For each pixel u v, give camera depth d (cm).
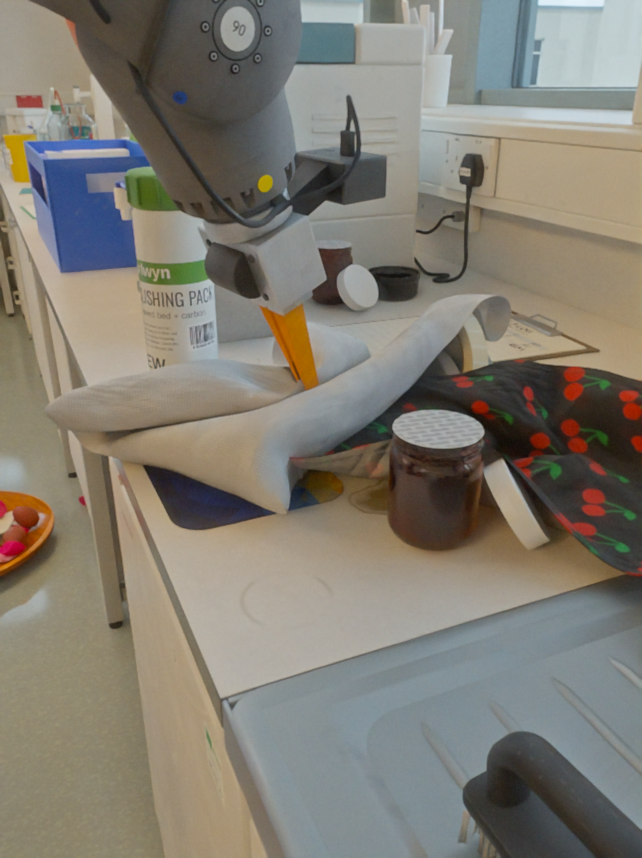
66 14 38.4
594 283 113.6
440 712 43.1
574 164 105.3
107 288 130.3
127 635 183.7
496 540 58.4
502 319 81.6
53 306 120.7
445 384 72.7
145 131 48.3
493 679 45.5
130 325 110.5
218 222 54.4
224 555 56.7
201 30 39.9
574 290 117.7
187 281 70.8
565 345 99.8
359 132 56.1
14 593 199.2
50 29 448.2
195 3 39.1
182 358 73.7
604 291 112.0
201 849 79.5
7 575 206.4
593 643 48.4
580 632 48.7
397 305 119.8
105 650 179.0
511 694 44.4
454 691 44.6
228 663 46.2
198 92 42.2
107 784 145.2
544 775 31.1
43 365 284.7
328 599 51.9
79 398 66.1
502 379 71.5
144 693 111.6
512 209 118.9
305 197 54.4
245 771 40.2
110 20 38.5
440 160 135.1
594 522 60.5
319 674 44.8
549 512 58.9
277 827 35.9
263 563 55.8
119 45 39.5
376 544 58.0
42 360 285.1
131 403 66.3
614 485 64.9
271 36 42.3
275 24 42.2
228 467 60.2
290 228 54.5
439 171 136.0
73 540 221.9
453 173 130.3
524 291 127.2
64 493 247.2
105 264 143.0
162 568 56.6
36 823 137.9
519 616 49.5
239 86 42.9
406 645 47.0
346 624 49.5
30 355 372.2
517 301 121.5
